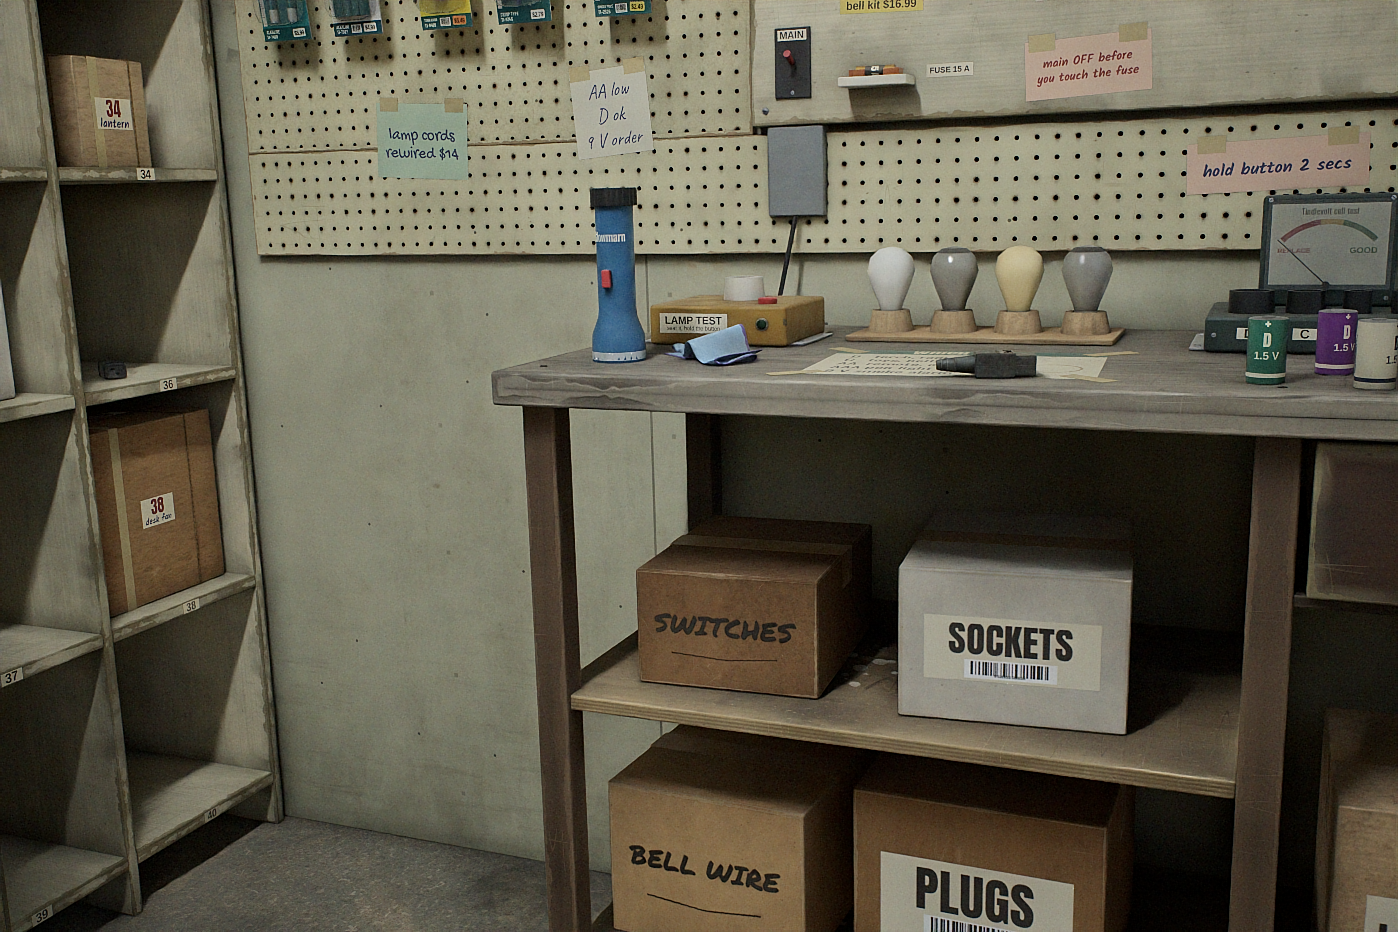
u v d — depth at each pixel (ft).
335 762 7.975
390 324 7.241
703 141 6.333
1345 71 5.249
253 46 7.162
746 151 6.264
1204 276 5.681
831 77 5.992
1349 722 5.153
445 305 7.091
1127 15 5.497
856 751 5.808
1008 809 4.946
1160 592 5.999
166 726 8.279
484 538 7.281
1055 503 6.096
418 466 7.351
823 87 6.014
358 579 7.652
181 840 7.927
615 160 6.517
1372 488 3.973
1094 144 5.693
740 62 6.194
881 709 5.047
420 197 6.961
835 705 5.097
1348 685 5.782
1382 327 3.988
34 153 6.351
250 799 8.136
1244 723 4.297
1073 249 5.417
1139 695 5.125
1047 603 4.739
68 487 6.684
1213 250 5.649
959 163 5.914
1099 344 5.256
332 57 6.995
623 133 6.473
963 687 4.889
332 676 7.858
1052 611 4.739
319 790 8.063
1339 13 5.219
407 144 6.927
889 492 6.378
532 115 6.635
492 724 7.498
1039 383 4.333
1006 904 4.999
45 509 6.771
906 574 4.868
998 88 5.737
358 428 7.451
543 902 7.124
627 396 4.778
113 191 7.629
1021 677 4.817
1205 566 5.906
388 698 7.736
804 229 6.232
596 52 6.447
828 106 6.022
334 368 7.433
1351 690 5.782
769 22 6.048
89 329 7.893
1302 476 5.689
